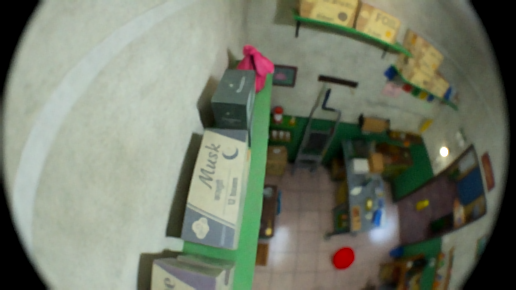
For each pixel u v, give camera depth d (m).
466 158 1.626
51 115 0.067
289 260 2.017
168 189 0.356
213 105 0.451
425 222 1.952
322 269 1.883
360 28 0.789
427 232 1.797
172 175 0.377
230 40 0.757
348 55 1.236
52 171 0.073
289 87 1.663
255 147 0.614
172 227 0.364
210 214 0.324
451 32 0.462
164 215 0.331
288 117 2.008
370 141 2.198
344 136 2.190
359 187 1.784
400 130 1.876
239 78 0.492
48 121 0.063
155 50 0.247
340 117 1.903
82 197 0.117
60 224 0.068
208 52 0.512
